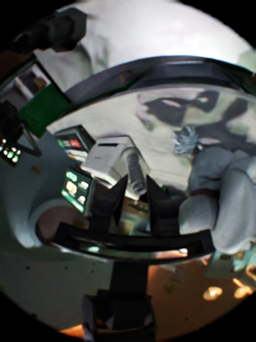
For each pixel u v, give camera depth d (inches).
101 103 8.44
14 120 3.70
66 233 3.05
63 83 12.73
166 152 10.85
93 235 3.06
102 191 82.44
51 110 46.25
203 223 4.15
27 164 50.61
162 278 117.57
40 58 6.83
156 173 16.60
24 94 32.71
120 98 7.23
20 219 46.54
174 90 4.88
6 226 34.98
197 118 5.72
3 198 35.94
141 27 3.21
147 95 6.09
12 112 3.04
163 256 250.45
